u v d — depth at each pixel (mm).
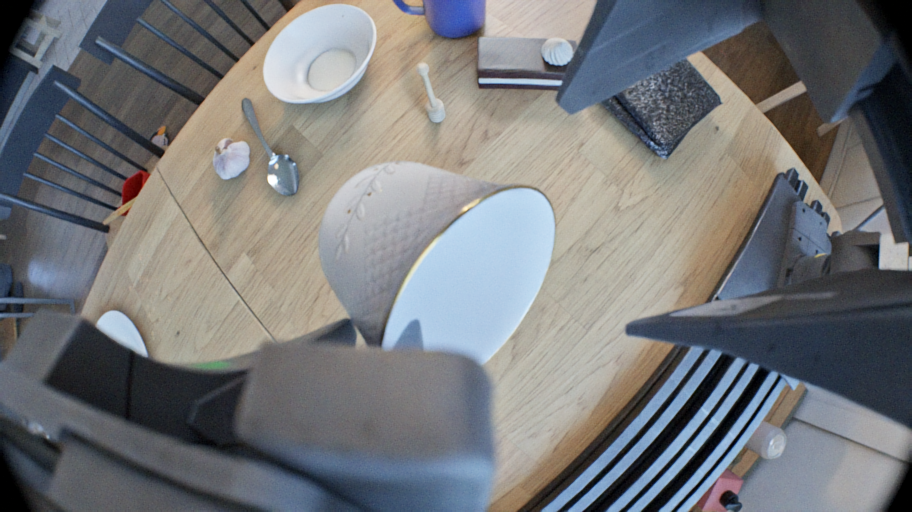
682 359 341
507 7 432
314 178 431
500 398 392
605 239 397
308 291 420
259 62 458
